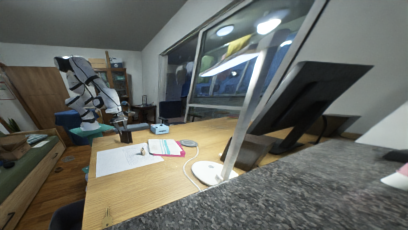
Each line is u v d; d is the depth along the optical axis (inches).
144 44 94.73
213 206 5.47
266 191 6.08
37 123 105.03
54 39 78.45
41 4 49.71
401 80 20.02
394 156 7.71
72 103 31.50
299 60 29.09
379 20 20.35
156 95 103.70
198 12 49.45
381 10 20.03
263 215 4.95
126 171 15.88
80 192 39.22
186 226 4.72
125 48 100.22
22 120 108.19
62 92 98.60
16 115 104.62
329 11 24.12
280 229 4.42
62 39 79.09
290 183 6.49
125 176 14.90
